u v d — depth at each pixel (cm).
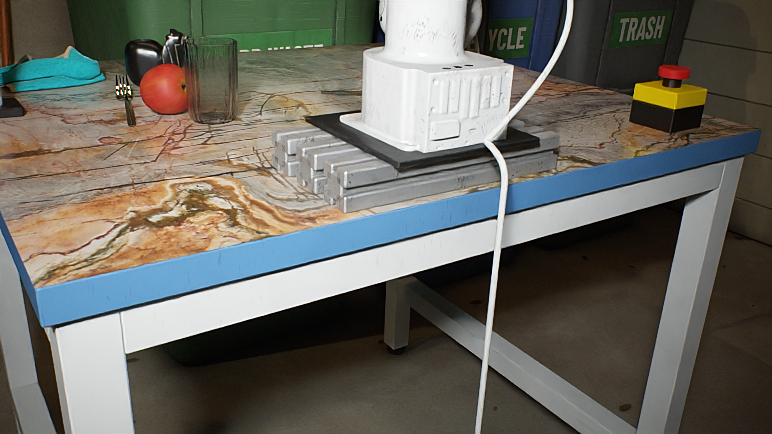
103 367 55.5
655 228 269.9
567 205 81.4
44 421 121.5
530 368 141.9
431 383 173.3
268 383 170.7
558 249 248.7
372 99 70.4
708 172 96.3
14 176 69.7
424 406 164.9
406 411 163.0
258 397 165.5
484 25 134.4
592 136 91.7
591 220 85.0
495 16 189.4
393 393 169.0
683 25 240.5
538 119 98.7
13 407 130.9
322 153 67.3
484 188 71.9
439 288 218.6
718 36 259.9
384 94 68.5
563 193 78.7
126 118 90.8
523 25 196.5
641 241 258.0
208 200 65.9
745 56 253.3
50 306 50.5
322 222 62.2
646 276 231.9
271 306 62.6
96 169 72.6
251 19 149.6
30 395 127.8
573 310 209.3
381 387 171.0
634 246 253.6
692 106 95.4
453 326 158.6
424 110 65.3
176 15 140.2
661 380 113.7
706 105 268.8
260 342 186.0
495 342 150.3
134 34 139.5
